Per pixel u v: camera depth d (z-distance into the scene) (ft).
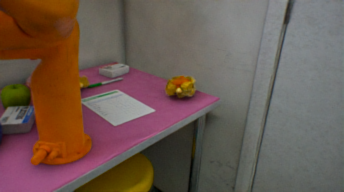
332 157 2.761
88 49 3.854
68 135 1.978
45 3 0.990
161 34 3.762
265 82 2.941
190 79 3.147
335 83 2.561
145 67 4.153
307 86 2.724
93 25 3.802
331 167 2.794
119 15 4.081
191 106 2.933
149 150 4.651
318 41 2.556
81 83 3.098
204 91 3.548
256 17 2.855
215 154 3.722
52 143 1.963
